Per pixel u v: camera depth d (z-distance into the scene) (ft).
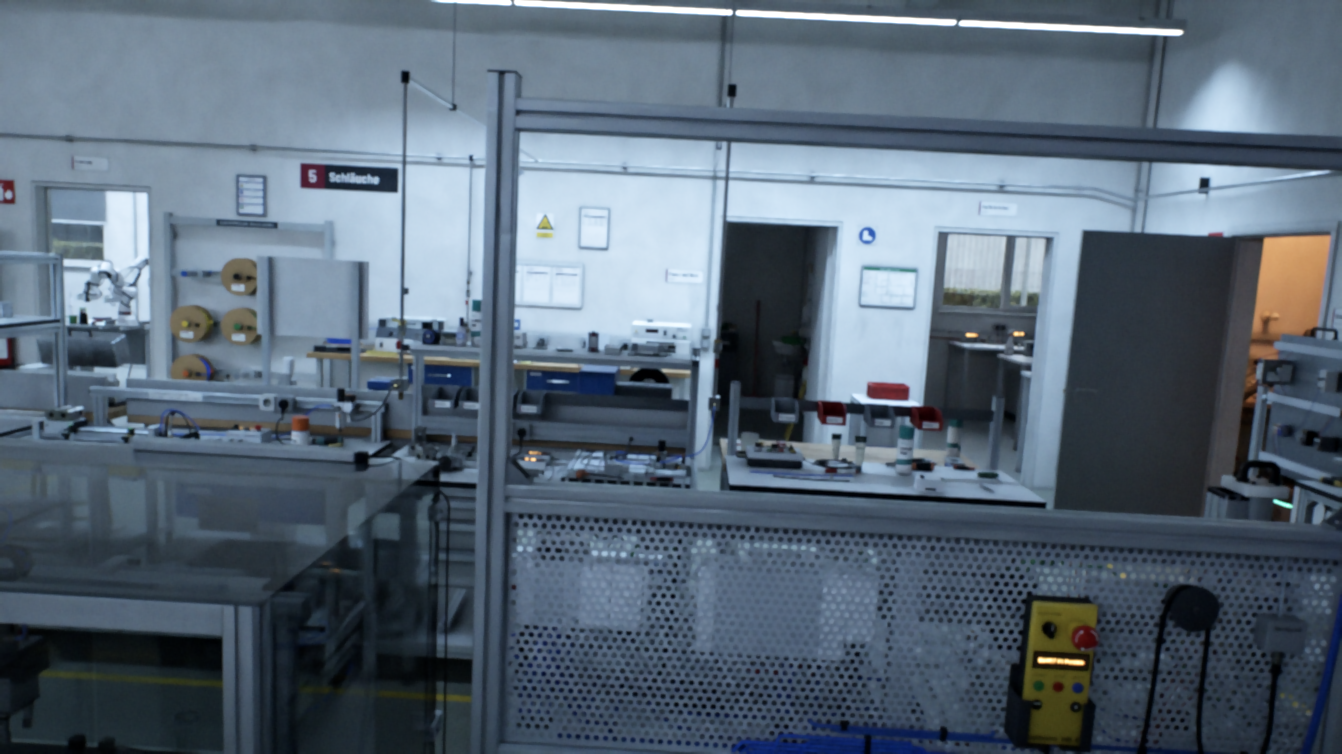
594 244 25.665
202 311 25.811
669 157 25.353
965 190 25.255
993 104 24.950
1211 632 5.008
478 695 5.065
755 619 5.076
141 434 12.840
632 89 25.151
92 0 25.234
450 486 12.167
